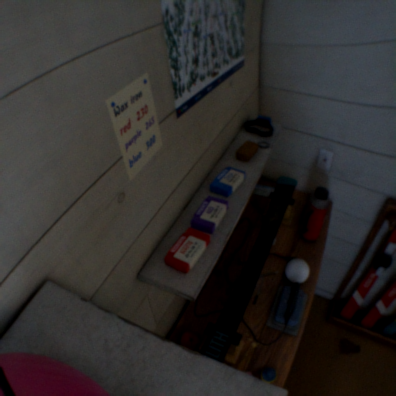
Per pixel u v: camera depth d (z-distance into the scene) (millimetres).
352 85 888
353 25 775
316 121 1086
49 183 392
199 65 607
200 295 1151
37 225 401
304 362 1690
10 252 375
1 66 257
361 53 810
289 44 902
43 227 412
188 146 715
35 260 421
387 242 1195
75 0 290
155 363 333
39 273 437
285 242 1226
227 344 879
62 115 361
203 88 666
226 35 670
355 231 1384
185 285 668
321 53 868
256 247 1075
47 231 425
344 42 812
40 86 311
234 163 909
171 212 758
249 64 920
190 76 592
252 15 795
